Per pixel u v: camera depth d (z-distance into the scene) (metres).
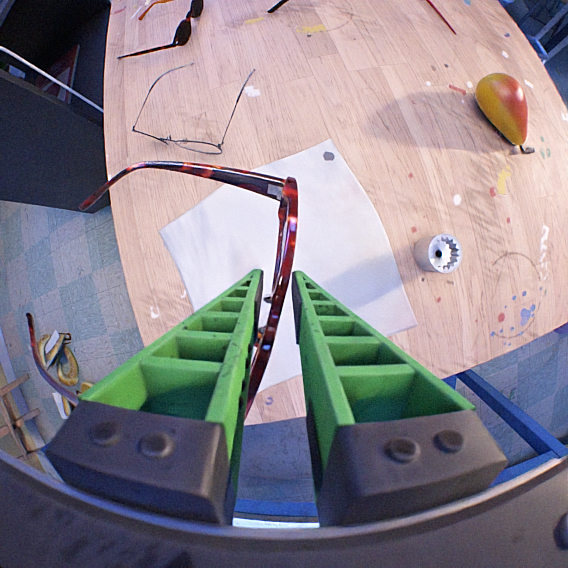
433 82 0.283
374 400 0.053
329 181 0.310
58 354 1.204
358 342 0.064
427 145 0.294
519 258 0.292
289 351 0.332
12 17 0.271
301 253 0.321
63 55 0.529
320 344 0.062
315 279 0.322
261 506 0.368
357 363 0.066
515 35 0.245
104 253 1.148
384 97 0.293
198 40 0.308
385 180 0.304
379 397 0.053
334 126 0.304
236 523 0.337
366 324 0.075
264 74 0.306
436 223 0.302
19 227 1.215
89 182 0.763
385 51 0.285
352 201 0.310
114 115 0.331
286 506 0.367
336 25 0.287
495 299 0.300
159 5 0.306
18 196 0.593
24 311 1.257
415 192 0.302
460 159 0.290
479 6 0.247
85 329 1.198
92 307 1.181
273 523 0.330
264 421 0.345
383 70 0.289
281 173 0.315
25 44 0.426
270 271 0.326
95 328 1.189
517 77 0.260
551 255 0.284
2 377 1.219
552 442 0.338
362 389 0.052
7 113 0.292
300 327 0.095
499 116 0.239
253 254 0.326
